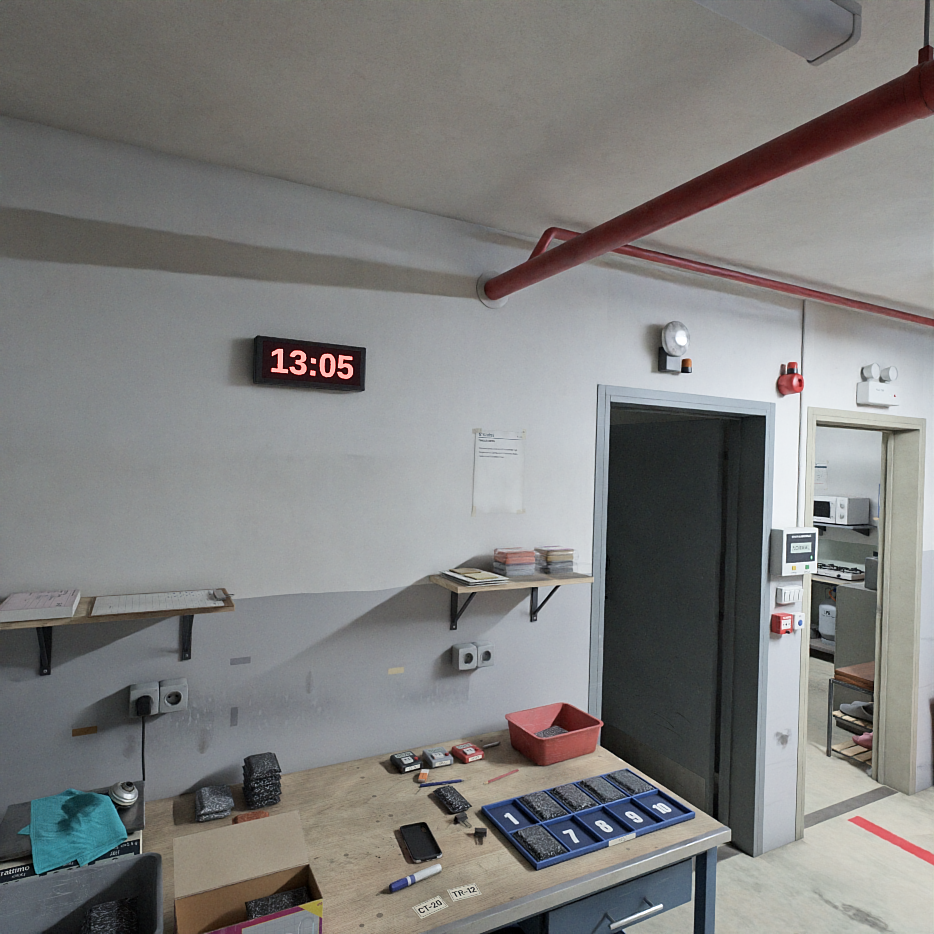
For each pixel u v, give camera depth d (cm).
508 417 228.8
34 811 150.6
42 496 163.3
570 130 157.5
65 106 153.3
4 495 159.6
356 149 170.4
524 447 232.1
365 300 203.1
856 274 265.3
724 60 128.8
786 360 300.7
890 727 364.7
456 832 165.1
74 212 165.7
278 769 176.3
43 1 117.5
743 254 244.7
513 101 145.6
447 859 153.8
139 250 172.9
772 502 296.8
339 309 199.1
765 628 295.8
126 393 171.9
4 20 123.1
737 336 284.6
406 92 143.3
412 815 172.4
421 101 146.7
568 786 185.5
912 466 357.9
